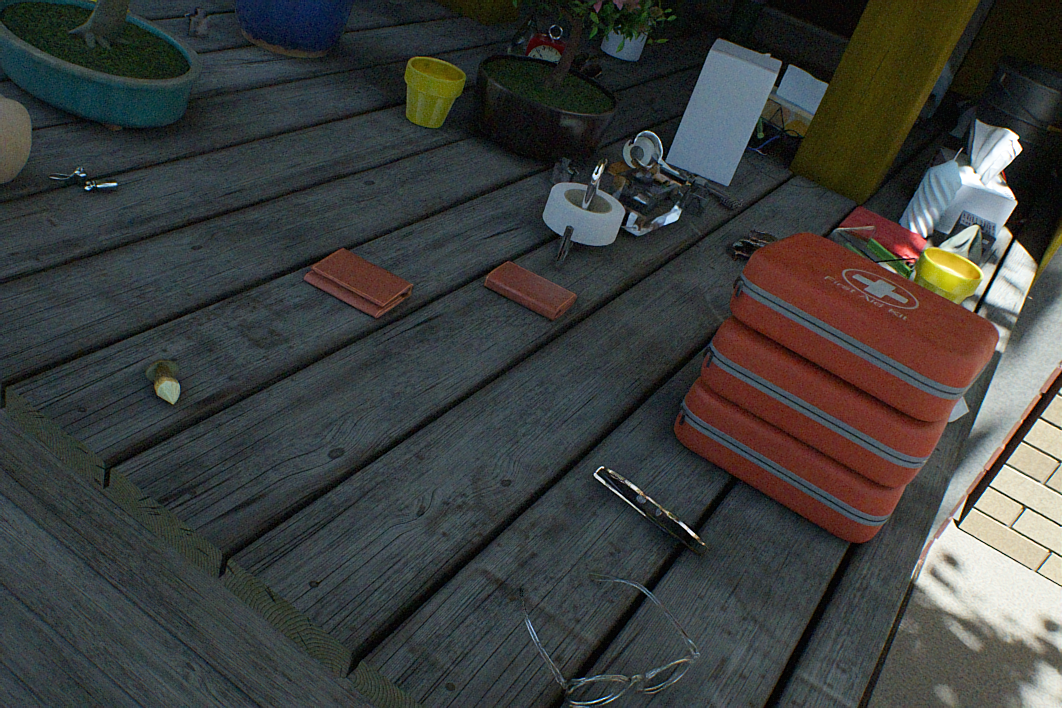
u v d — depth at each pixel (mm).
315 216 1372
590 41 2499
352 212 1411
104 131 1405
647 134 1770
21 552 1091
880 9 1904
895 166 2340
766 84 1807
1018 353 2119
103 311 1072
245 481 923
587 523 1007
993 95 2453
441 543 928
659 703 844
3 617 1174
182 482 900
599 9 1626
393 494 964
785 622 969
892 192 2172
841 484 1064
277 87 1707
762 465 1103
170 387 972
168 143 1429
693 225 1715
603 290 1428
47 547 1055
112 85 1346
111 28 1423
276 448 971
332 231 1351
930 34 1874
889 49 1920
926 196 1949
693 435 1139
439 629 844
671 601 949
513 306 1320
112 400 963
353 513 928
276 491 924
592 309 1386
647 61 2493
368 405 1065
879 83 1951
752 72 1804
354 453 996
